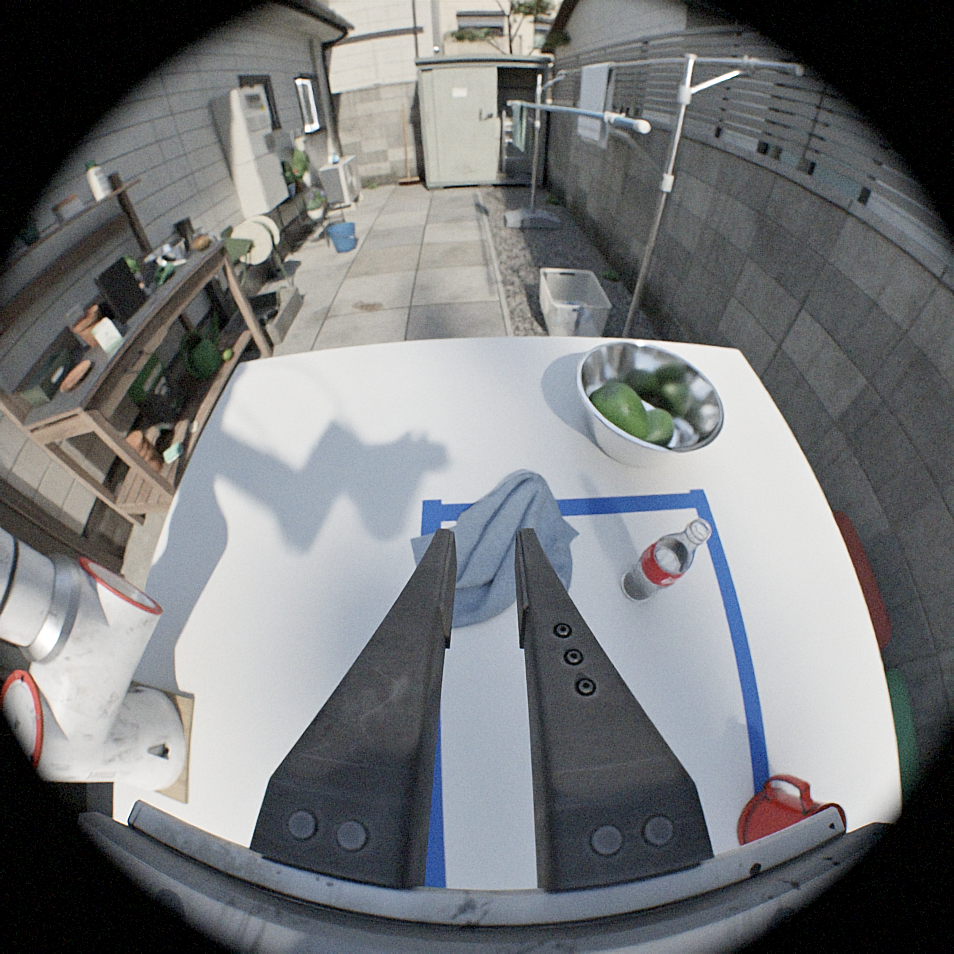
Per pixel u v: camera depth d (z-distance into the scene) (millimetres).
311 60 2423
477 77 2823
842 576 434
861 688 332
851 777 263
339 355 724
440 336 2068
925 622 530
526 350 715
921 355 530
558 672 58
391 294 2386
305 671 396
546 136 3669
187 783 291
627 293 2403
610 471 553
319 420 621
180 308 1181
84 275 930
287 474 558
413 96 3392
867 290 660
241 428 620
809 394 1008
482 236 2996
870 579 653
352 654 411
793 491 526
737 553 471
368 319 2212
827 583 431
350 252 2919
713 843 261
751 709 350
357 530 504
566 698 53
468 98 3061
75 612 197
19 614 143
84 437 1078
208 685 373
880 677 333
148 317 985
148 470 1062
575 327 2089
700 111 1105
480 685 393
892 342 619
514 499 498
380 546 491
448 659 410
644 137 1635
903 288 530
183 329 1742
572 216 3367
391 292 2403
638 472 551
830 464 941
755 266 1143
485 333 2076
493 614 426
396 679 57
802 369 1023
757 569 455
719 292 1429
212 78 1224
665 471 552
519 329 2105
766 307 1145
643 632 420
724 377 685
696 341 1709
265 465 570
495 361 696
